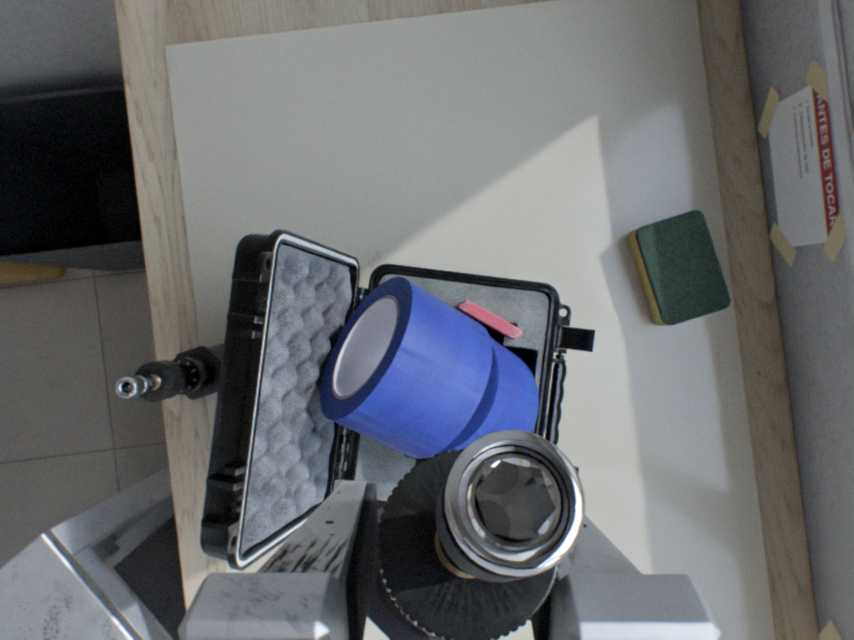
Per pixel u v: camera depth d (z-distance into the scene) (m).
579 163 0.619
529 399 0.524
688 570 0.617
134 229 1.488
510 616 0.088
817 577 0.611
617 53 0.621
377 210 0.617
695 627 0.084
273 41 0.617
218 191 0.615
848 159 0.488
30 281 1.481
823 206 0.532
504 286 0.552
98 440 1.487
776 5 0.566
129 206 1.488
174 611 1.167
